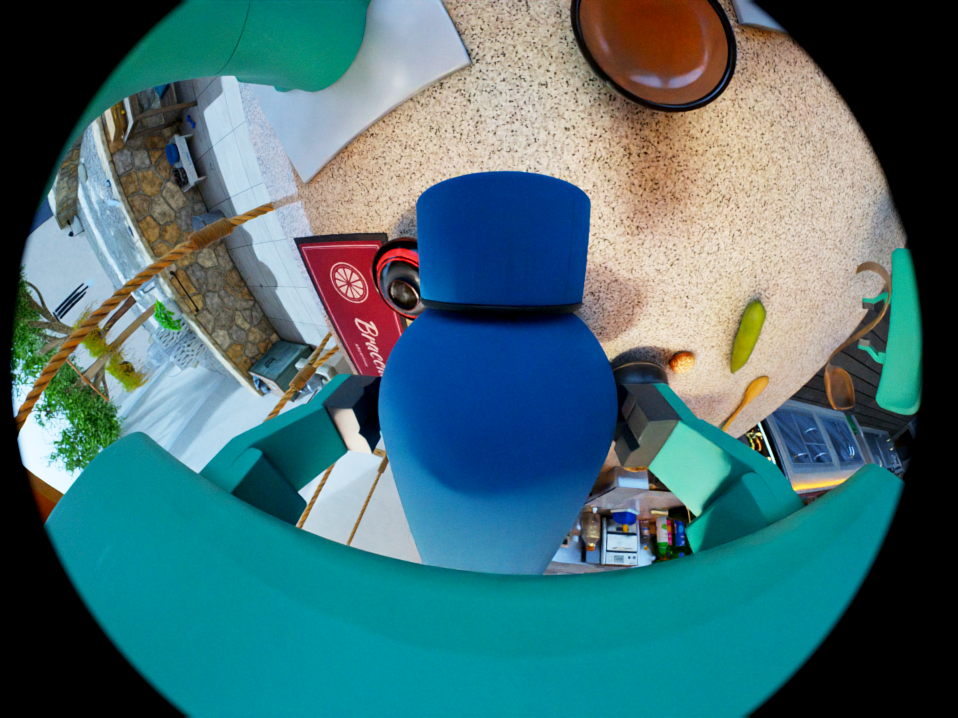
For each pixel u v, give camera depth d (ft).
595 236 0.809
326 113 0.615
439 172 0.783
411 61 0.462
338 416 0.174
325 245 1.142
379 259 0.905
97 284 4.731
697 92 0.262
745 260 0.610
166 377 8.370
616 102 0.452
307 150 0.739
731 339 0.872
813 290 0.479
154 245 3.046
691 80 0.257
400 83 0.524
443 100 0.579
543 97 0.511
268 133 0.695
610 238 0.794
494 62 0.454
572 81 0.446
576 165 0.647
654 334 1.030
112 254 3.536
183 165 2.699
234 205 4.081
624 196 0.667
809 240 0.381
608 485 2.268
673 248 0.724
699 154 0.454
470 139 0.670
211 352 6.324
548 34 0.346
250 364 7.062
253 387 7.234
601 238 0.807
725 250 0.630
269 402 7.499
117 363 3.646
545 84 0.477
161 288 4.176
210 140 2.698
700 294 0.801
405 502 0.182
